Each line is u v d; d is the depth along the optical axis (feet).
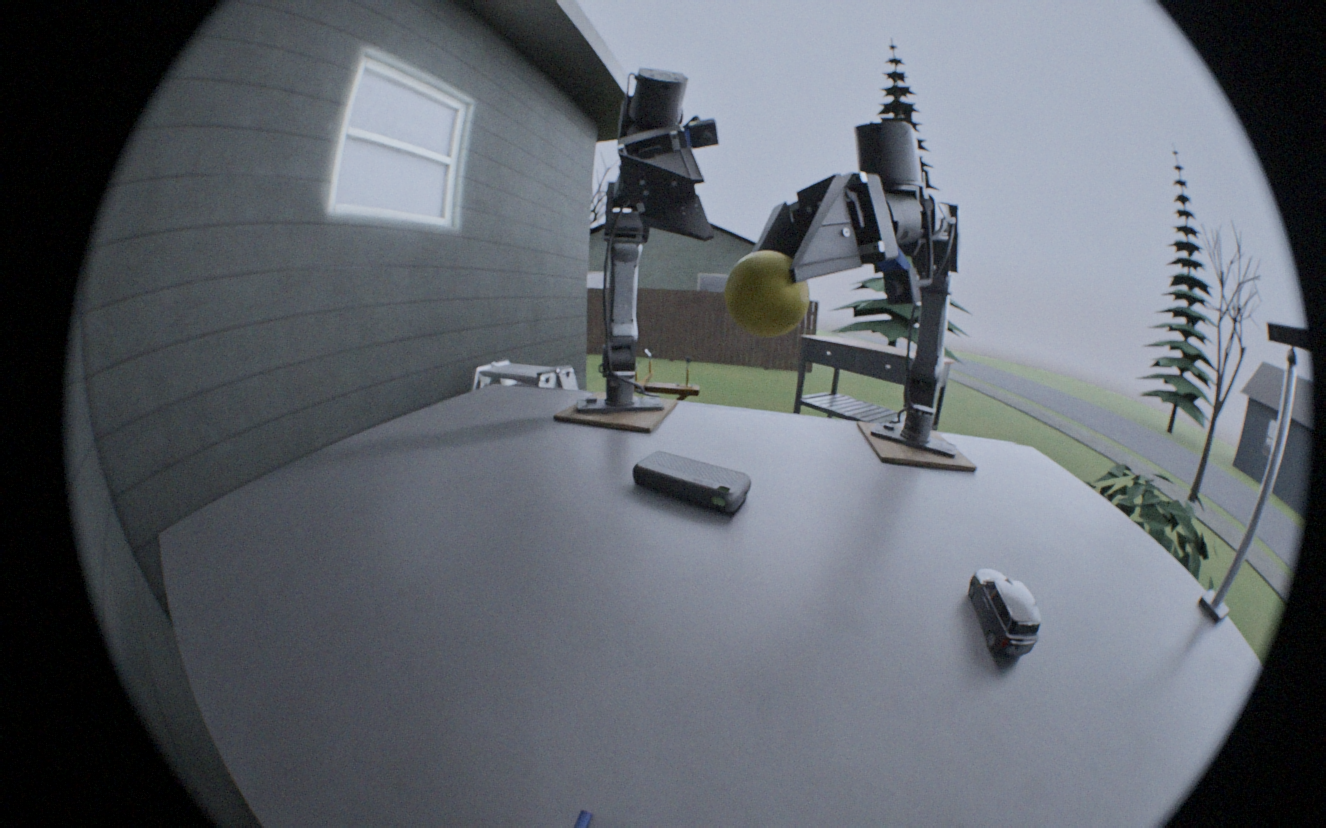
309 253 2.253
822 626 0.856
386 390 3.767
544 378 4.446
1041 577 0.891
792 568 1.099
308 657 0.460
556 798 0.395
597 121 7.819
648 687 0.675
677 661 0.752
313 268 2.361
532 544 1.128
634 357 2.369
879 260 0.815
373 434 1.848
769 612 0.916
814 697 0.644
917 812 0.325
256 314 1.778
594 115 7.453
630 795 0.426
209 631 0.286
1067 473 1.775
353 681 0.473
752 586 1.019
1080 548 0.986
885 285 1.048
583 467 1.724
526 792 0.392
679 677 0.707
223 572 0.495
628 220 2.035
